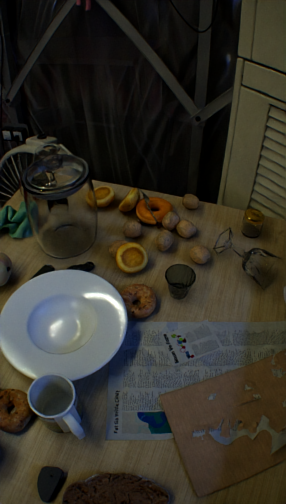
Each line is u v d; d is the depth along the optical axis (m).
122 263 0.821
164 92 2.858
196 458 0.546
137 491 0.500
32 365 0.628
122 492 0.498
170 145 2.560
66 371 0.621
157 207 0.981
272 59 0.807
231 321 0.749
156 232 0.942
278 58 0.792
